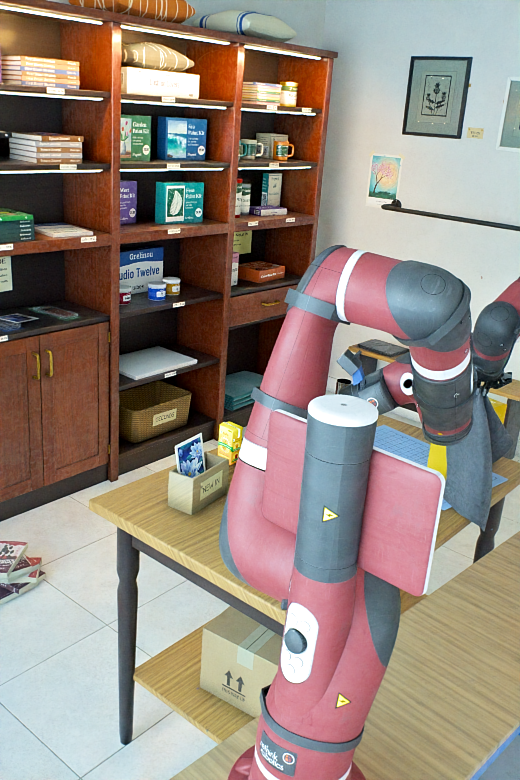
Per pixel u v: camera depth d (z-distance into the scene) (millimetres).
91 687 2307
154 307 3461
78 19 2805
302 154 4134
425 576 886
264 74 4048
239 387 4275
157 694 1981
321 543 908
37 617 2596
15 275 3234
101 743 2111
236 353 4515
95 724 2173
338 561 915
